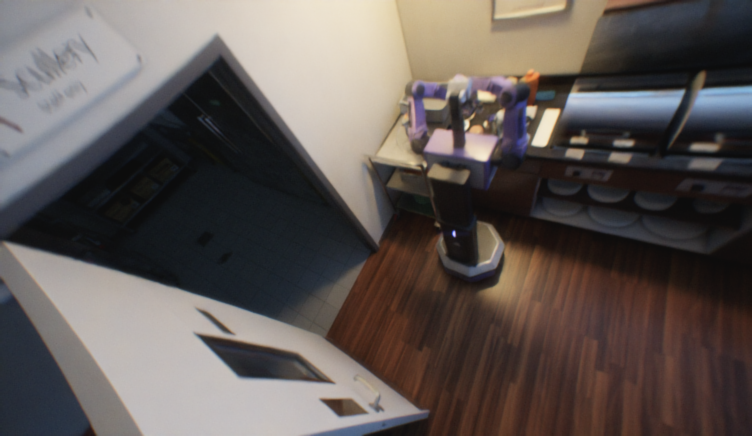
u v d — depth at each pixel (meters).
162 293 1.094
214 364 0.753
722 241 1.822
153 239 4.076
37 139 0.877
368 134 2.180
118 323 0.708
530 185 2.049
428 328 2.275
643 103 1.500
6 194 0.874
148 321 0.797
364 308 2.533
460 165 1.431
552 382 1.891
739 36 1.544
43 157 0.903
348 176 2.101
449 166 1.490
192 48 1.118
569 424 1.781
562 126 1.675
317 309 2.681
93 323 0.657
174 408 0.521
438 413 1.986
